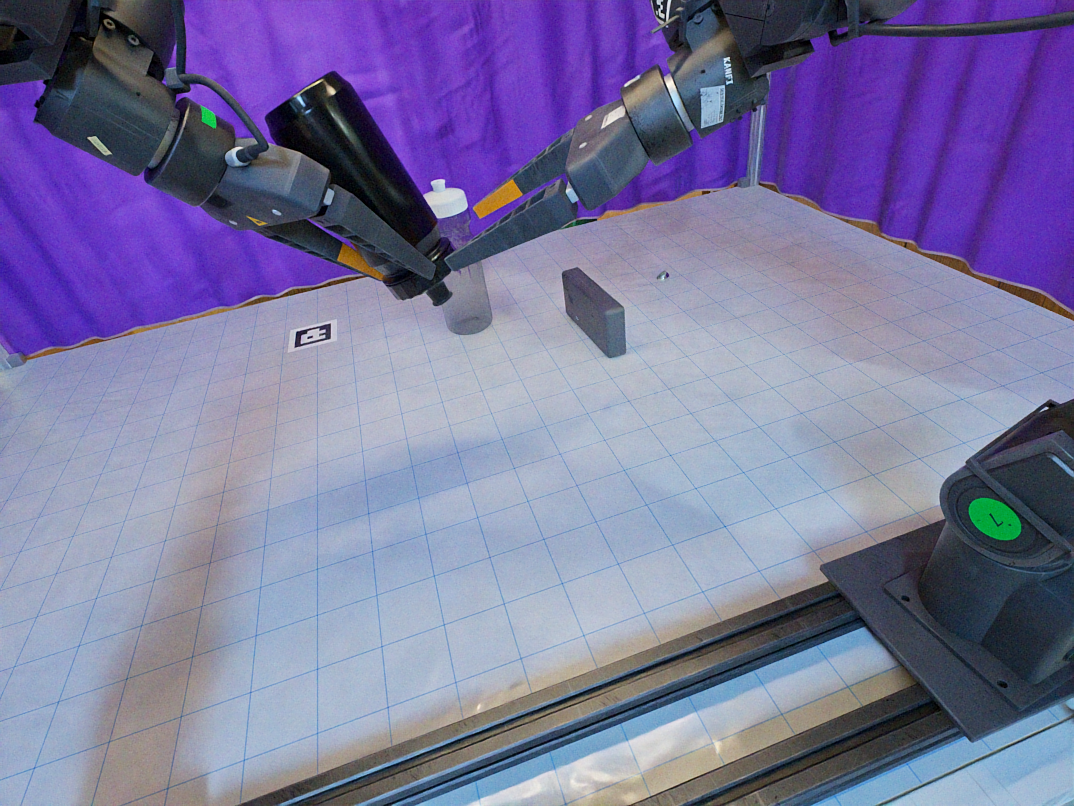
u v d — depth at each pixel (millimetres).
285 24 879
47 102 317
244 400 823
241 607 540
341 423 749
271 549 593
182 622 535
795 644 433
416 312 971
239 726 451
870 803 361
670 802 349
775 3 319
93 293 999
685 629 467
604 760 399
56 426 833
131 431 798
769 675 430
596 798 382
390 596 528
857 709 377
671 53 1058
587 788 387
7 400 913
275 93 932
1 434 835
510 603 507
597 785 388
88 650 524
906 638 402
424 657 477
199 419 799
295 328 982
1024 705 355
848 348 736
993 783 363
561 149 497
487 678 456
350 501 633
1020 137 731
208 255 1020
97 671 506
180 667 499
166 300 1044
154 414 825
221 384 867
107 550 622
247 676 484
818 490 562
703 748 397
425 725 433
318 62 916
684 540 536
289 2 866
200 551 603
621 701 399
